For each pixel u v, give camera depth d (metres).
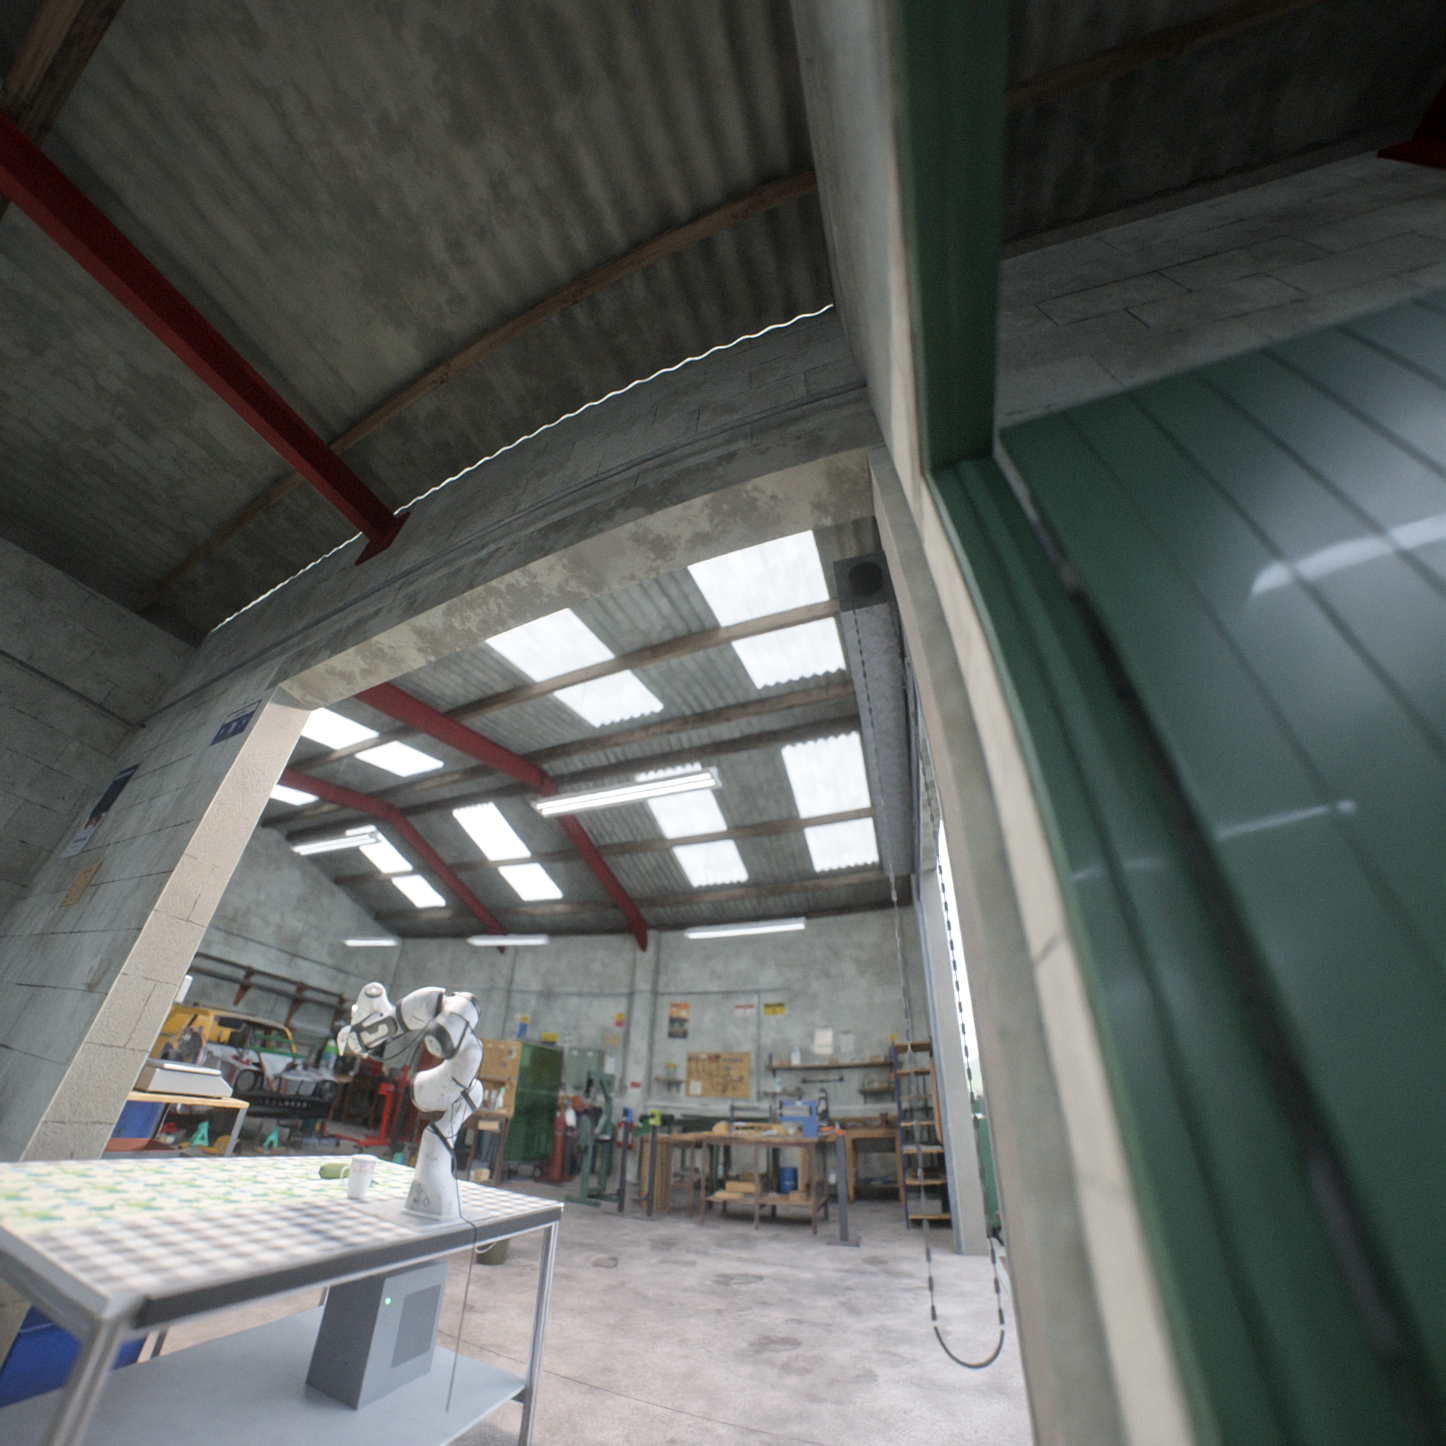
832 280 1.835
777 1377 2.035
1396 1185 0.260
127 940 1.585
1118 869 0.463
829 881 8.412
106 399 2.091
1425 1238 0.244
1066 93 1.330
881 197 0.709
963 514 0.801
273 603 3.113
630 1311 2.684
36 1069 1.396
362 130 1.477
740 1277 3.364
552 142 1.553
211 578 3.165
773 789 7.350
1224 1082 0.355
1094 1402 0.407
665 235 1.739
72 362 1.944
